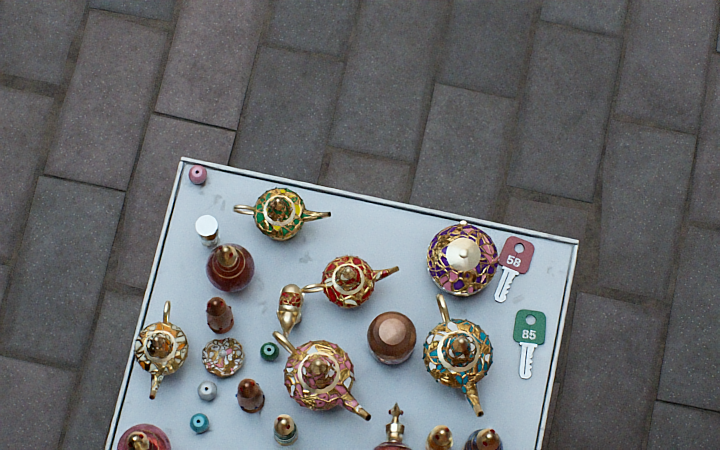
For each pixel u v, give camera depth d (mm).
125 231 1900
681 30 1973
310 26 1970
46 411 1838
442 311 1173
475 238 1178
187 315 1193
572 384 1854
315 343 1155
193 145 1926
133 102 1941
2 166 1918
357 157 1927
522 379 1182
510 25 1973
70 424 1836
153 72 1953
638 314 1876
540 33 1971
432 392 1179
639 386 1853
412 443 1169
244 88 1949
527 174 1920
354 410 1143
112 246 1895
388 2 1979
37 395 1843
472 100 1944
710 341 1867
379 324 1155
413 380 1181
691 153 1930
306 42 1965
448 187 1915
